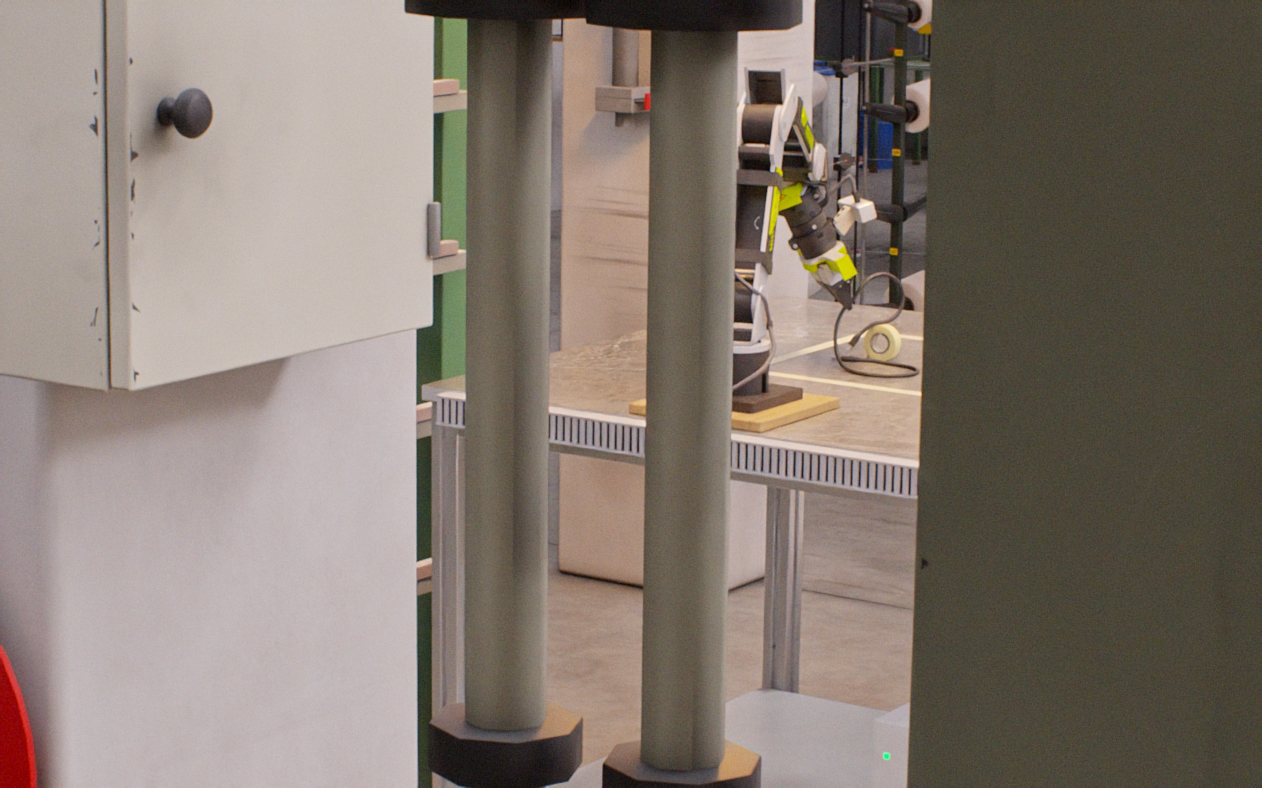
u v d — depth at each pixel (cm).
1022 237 62.4
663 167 69.7
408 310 226.9
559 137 1309.8
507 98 72.2
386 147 222.3
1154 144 60.3
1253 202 59.2
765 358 416.7
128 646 224.5
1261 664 60.7
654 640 72.0
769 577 523.1
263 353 213.6
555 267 1154.5
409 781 256.0
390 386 247.3
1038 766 64.1
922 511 64.8
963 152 62.9
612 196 672.2
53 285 205.0
